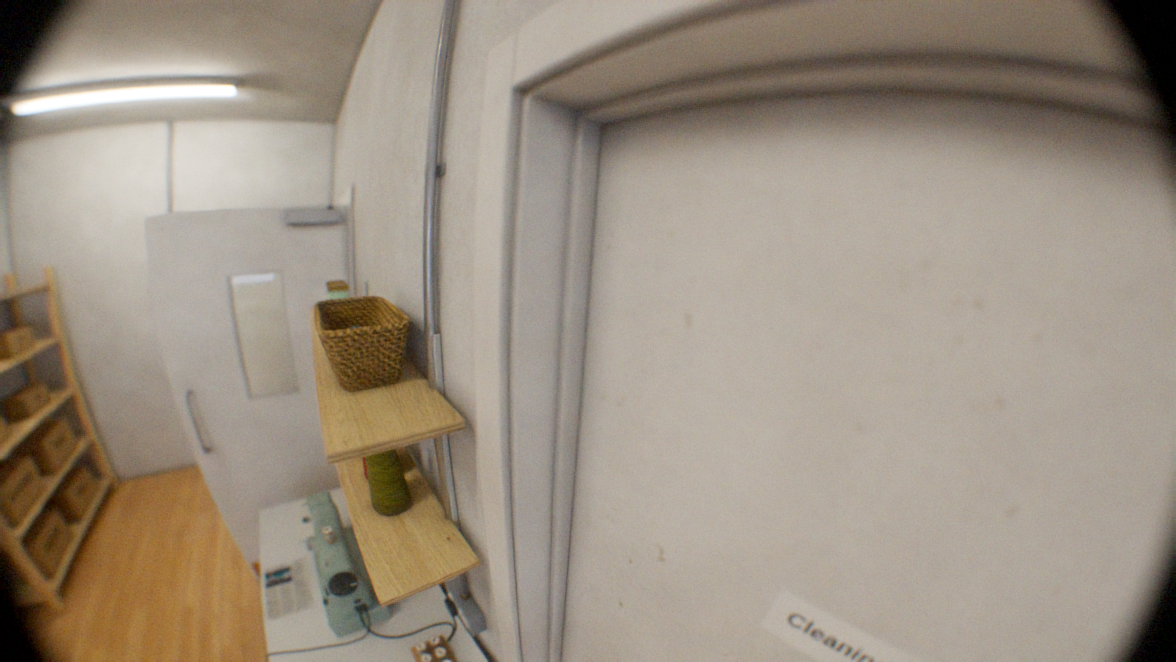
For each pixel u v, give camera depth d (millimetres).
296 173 2196
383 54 846
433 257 538
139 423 1645
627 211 368
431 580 535
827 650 241
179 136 1453
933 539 180
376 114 905
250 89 1374
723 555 332
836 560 241
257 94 1465
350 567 758
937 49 114
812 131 217
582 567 539
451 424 494
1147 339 64
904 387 199
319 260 1365
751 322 286
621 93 299
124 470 1545
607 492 461
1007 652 115
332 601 800
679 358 348
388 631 815
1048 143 97
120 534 1137
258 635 1074
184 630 888
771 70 201
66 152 821
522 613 543
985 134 127
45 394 856
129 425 1578
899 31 116
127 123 1120
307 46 1125
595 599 528
